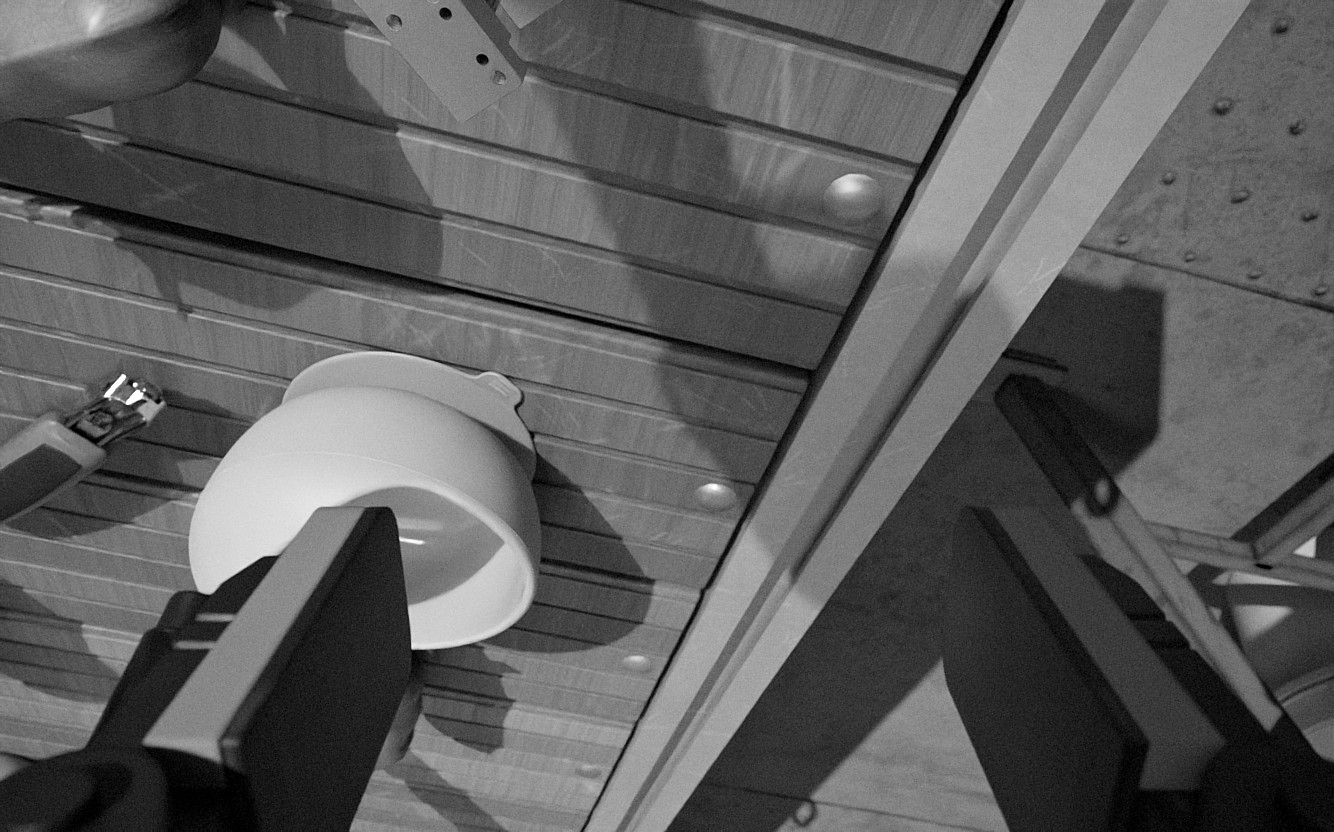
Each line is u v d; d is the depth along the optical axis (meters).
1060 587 0.079
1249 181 0.920
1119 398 1.144
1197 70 0.234
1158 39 0.229
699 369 0.327
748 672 0.475
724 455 0.356
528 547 0.316
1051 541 0.086
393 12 0.143
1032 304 0.291
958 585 0.097
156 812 0.055
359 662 0.086
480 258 0.296
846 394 0.326
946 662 0.101
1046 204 0.265
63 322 0.332
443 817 0.665
